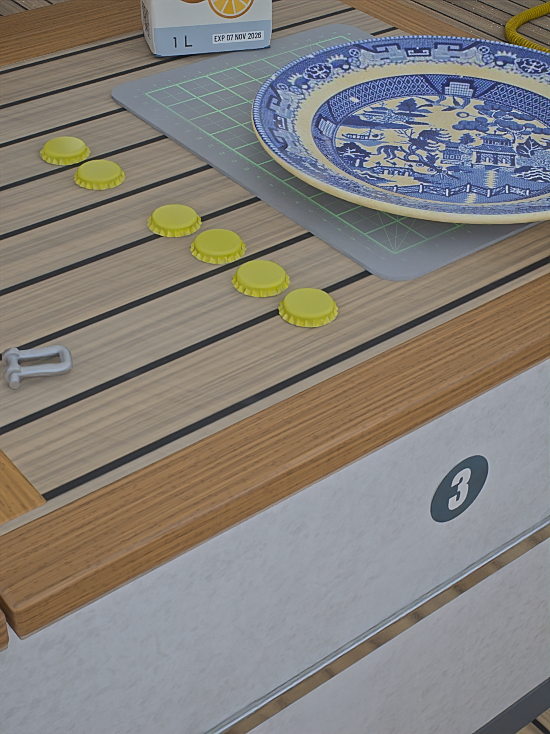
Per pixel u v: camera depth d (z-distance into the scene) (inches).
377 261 25.85
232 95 32.29
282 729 27.15
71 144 29.51
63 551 18.97
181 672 23.28
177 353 23.23
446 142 29.87
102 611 20.71
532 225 27.36
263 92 29.95
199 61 34.29
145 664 22.36
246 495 20.27
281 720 26.90
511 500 28.63
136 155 29.66
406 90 32.04
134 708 22.88
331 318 24.22
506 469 27.64
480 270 25.86
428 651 29.99
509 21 81.24
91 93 32.43
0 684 19.96
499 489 27.94
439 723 32.81
